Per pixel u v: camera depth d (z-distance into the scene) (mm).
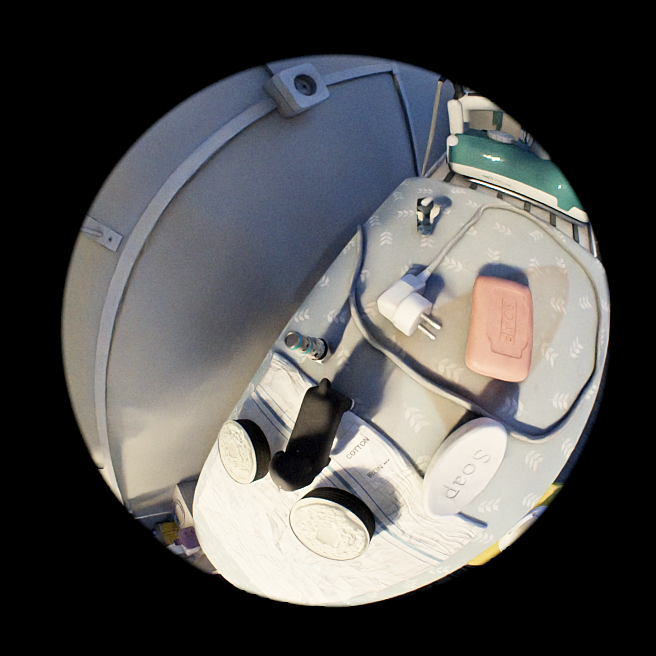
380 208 224
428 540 83
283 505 153
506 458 87
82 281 69
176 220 146
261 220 238
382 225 213
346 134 218
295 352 210
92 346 102
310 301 223
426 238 181
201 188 145
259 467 157
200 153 108
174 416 274
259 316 344
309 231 317
